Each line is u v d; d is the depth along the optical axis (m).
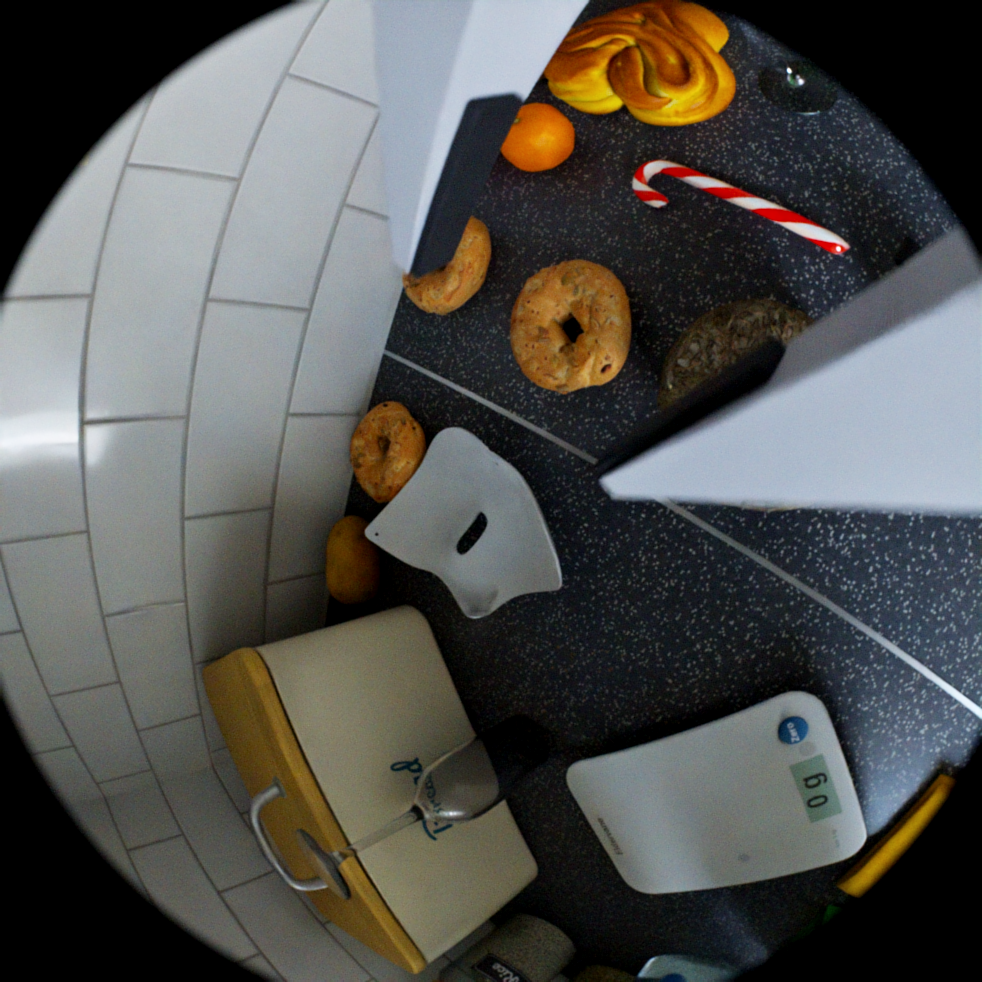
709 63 0.186
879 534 0.205
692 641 0.286
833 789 0.200
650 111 0.230
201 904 0.330
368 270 0.396
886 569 0.202
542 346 0.306
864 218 0.180
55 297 0.198
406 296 0.427
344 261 0.373
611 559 0.320
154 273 0.254
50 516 0.261
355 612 0.532
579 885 0.360
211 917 0.320
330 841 0.273
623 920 0.327
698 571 0.281
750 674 0.260
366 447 0.441
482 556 0.380
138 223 0.222
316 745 0.309
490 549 0.379
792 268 0.219
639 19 0.195
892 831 0.176
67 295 0.205
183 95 0.183
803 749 0.217
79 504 0.282
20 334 0.185
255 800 0.290
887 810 0.185
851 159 0.172
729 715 0.253
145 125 0.177
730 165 0.227
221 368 0.340
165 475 0.342
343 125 0.291
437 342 0.405
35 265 0.171
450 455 0.374
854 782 0.206
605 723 0.332
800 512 0.236
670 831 0.277
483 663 0.407
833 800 0.199
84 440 0.267
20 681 0.260
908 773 0.179
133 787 0.424
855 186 0.177
